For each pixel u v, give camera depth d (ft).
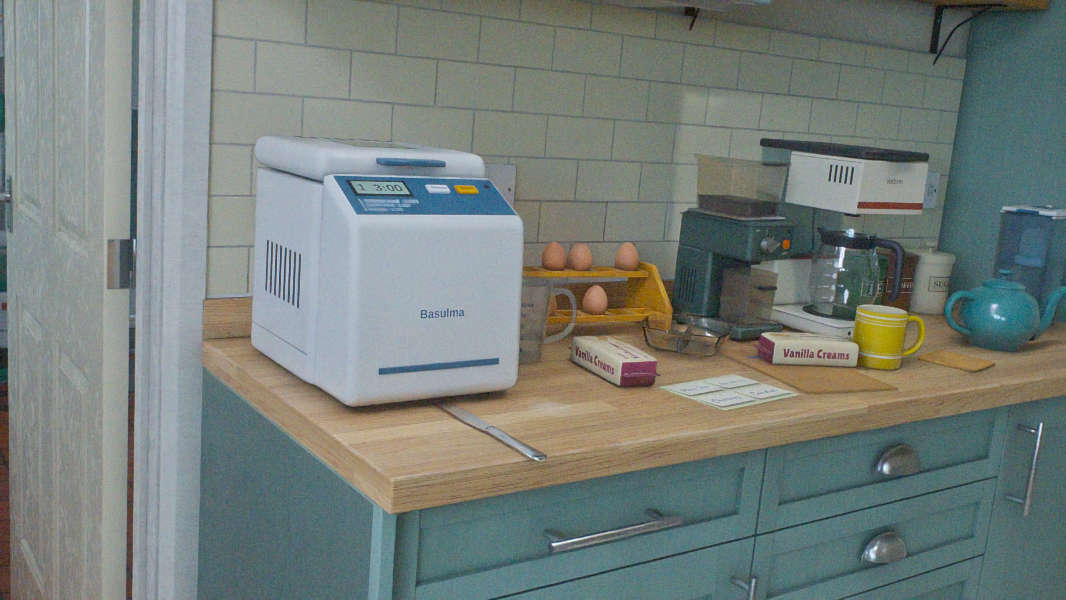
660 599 4.524
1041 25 7.598
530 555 4.083
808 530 5.025
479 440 3.923
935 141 8.063
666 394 4.769
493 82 5.717
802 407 4.743
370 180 4.217
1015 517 6.188
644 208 6.517
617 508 4.302
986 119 7.976
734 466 4.625
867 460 5.227
